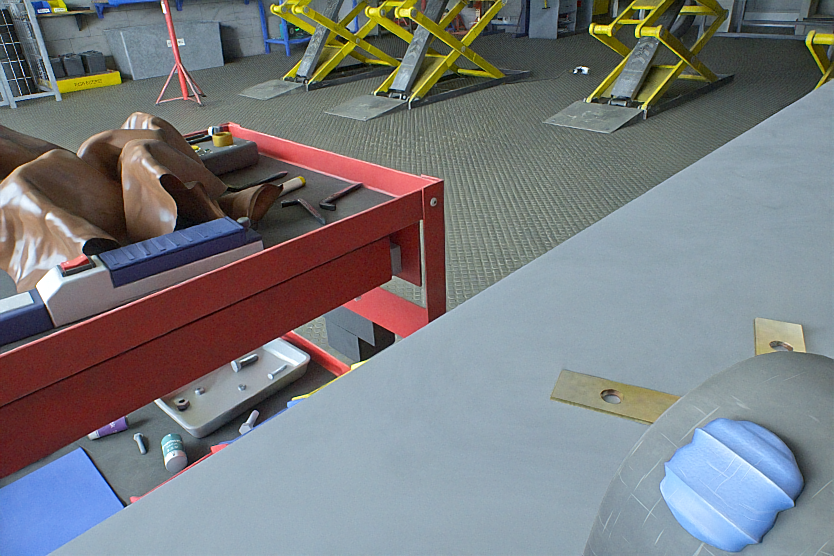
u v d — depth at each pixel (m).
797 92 4.508
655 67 4.425
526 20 8.234
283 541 0.151
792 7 7.795
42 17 6.107
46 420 0.417
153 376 0.466
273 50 8.078
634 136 3.656
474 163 3.325
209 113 4.804
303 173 0.739
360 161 0.675
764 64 5.598
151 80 6.419
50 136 4.355
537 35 8.102
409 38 5.014
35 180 0.499
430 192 0.590
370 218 0.544
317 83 5.489
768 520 0.079
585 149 3.463
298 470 0.173
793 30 7.612
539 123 4.040
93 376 0.431
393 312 0.746
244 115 4.680
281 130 4.197
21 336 0.425
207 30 6.874
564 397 0.193
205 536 0.154
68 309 0.439
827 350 0.211
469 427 0.185
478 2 8.887
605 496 0.101
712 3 4.403
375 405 0.196
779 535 0.079
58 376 0.385
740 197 0.342
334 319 0.868
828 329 0.223
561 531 0.150
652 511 0.092
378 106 4.552
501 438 0.180
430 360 0.217
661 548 0.090
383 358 0.219
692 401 0.097
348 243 0.534
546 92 4.927
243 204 0.560
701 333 0.224
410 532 0.152
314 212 0.605
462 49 4.825
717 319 0.232
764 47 6.497
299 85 5.398
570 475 0.166
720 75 5.034
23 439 0.409
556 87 5.091
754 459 0.083
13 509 0.703
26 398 0.402
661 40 3.872
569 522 0.153
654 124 3.882
